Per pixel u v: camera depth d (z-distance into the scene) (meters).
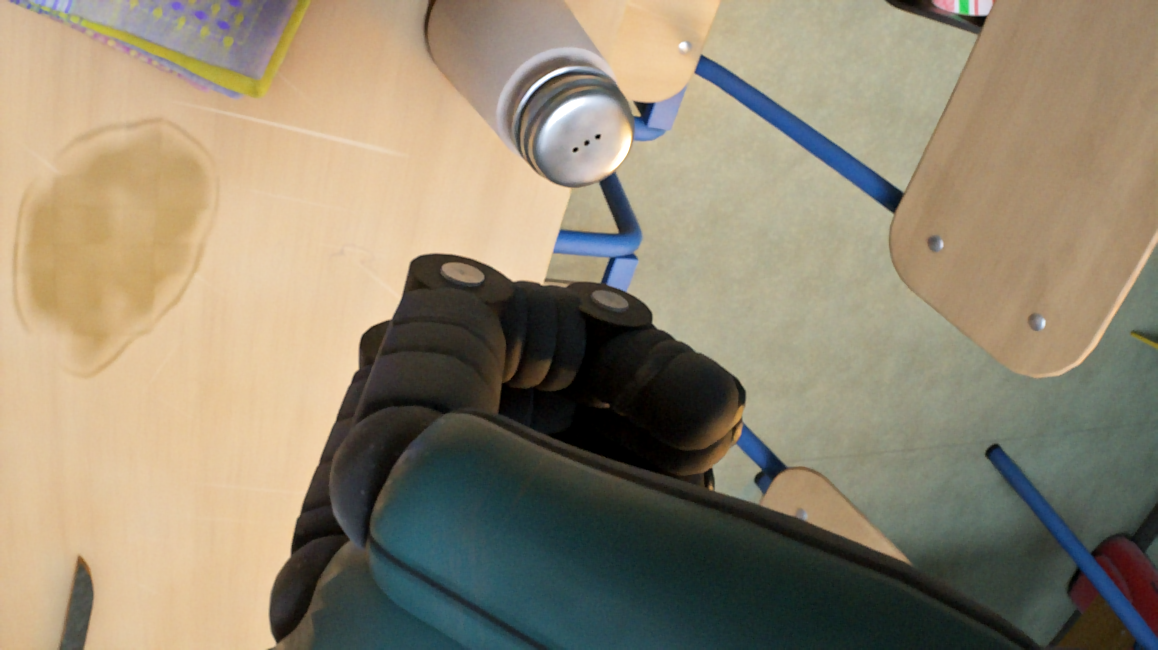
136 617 0.545
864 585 0.079
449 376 0.103
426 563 0.085
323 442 0.517
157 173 0.393
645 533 0.082
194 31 0.345
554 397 0.145
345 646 0.093
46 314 0.410
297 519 0.110
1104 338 2.224
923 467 2.245
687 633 0.078
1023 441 2.361
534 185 0.468
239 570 0.552
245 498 0.521
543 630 0.082
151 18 0.337
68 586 0.511
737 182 1.526
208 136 0.393
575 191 1.428
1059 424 2.385
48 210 0.383
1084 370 2.274
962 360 2.042
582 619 0.080
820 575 0.080
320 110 0.405
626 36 0.778
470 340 0.112
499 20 0.355
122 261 0.411
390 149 0.429
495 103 0.343
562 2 0.376
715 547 0.081
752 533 0.083
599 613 0.080
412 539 0.086
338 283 0.461
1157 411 2.588
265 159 0.409
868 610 0.077
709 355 1.741
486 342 0.116
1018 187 0.612
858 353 1.893
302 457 0.518
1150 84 0.531
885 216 1.691
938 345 1.977
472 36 0.361
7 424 0.436
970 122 0.632
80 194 0.385
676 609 0.079
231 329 0.454
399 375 0.102
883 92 1.519
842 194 1.622
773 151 1.513
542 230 0.486
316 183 0.425
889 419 2.070
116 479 0.481
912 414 2.093
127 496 0.490
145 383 0.453
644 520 0.084
